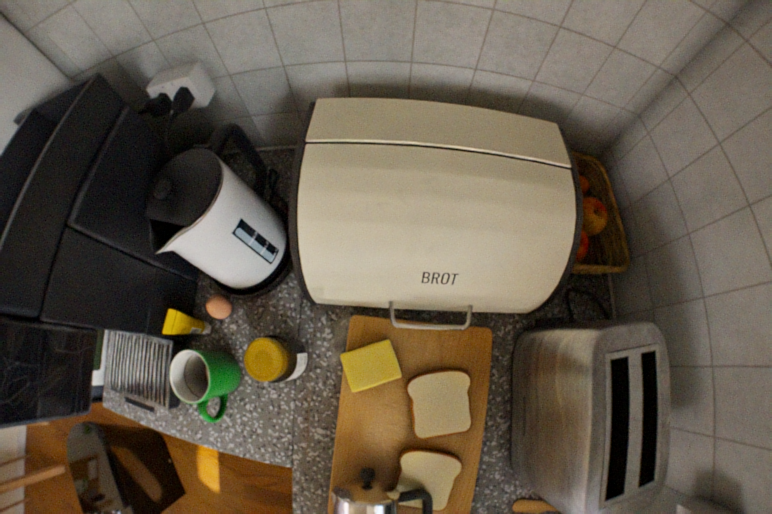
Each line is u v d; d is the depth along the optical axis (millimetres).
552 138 313
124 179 251
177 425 369
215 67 320
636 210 365
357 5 249
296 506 336
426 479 326
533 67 307
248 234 327
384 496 272
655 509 215
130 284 277
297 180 301
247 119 443
